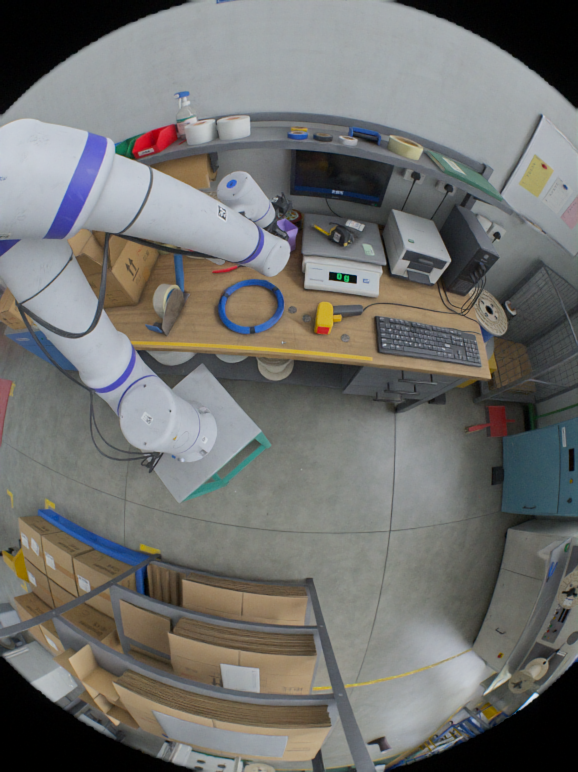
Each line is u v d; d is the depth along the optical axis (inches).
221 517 51.02
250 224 16.07
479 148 17.23
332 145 18.53
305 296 32.10
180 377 61.03
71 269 10.17
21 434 52.16
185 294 31.75
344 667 36.11
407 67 8.39
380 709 24.74
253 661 19.24
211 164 23.05
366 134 19.07
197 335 29.89
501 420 59.73
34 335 10.00
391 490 53.94
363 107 17.51
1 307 24.84
